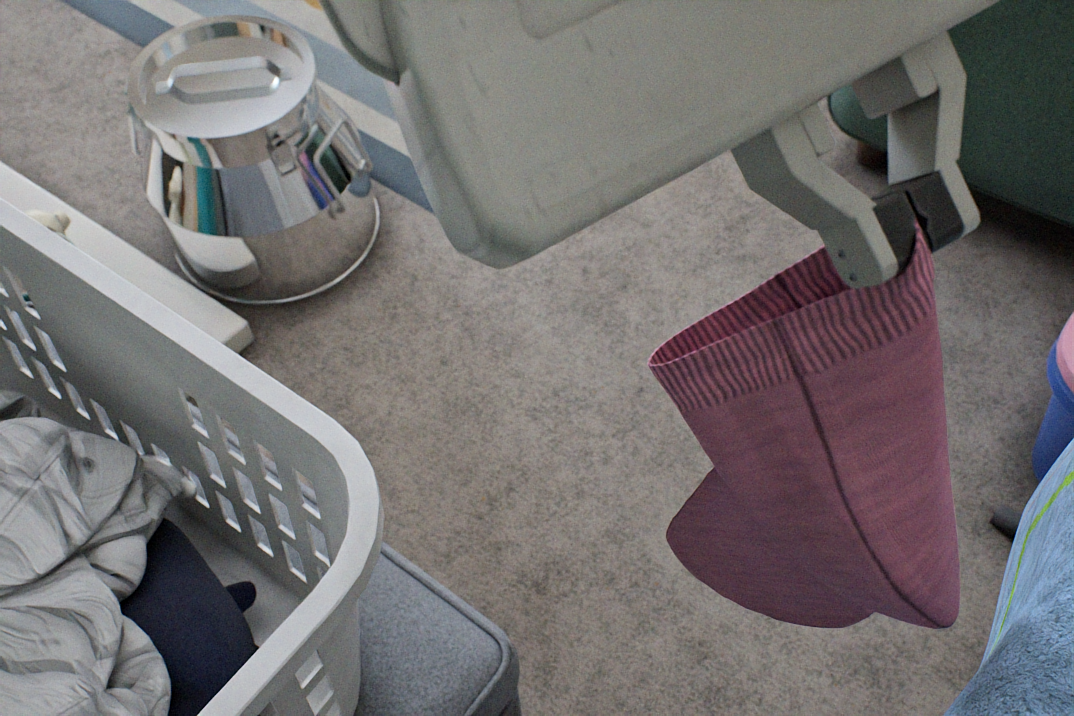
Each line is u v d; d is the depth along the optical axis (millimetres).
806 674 1220
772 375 298
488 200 225
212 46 1461
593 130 232
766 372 299
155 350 719
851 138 1709
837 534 302
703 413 313
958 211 267
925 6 254
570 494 1362
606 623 1262
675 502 1349
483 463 1393
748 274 1559
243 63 1403
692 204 1644
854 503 293
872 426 286
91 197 1702
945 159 265
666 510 1343
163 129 1353
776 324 291
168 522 841
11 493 743
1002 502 1334
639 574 1295
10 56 1900
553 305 1541
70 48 1910
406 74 229
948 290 1525
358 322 1538
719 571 486
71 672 703
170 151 1402
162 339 698
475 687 836
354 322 1539
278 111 1366
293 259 1495
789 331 290
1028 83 1345
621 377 1463
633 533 1327
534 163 228
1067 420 1215
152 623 762
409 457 1404
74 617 715
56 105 1827
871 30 250
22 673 702
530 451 1401
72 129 1792
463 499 1364
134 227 1662
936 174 265
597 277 1568
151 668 732
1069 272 1534
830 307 282
